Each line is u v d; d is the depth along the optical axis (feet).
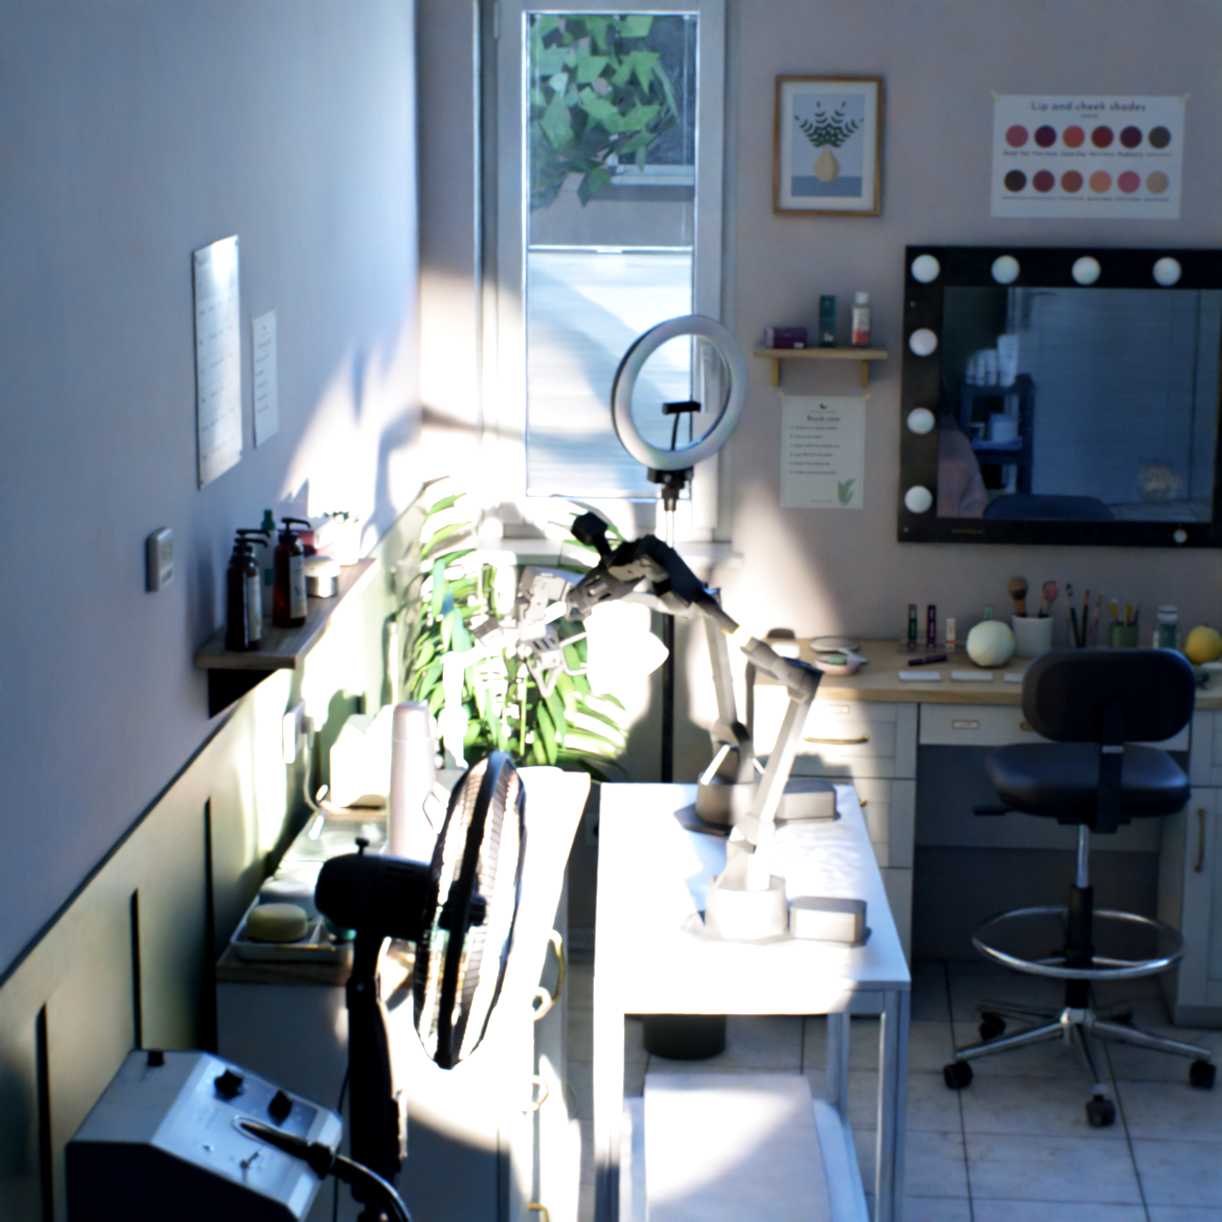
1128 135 21.372
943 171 21.537
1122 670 18.971
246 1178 11.299
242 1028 14.608
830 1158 17.623
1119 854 22.529
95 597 12.489
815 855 16.718
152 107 13.325
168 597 13.863
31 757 11.545
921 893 22.722
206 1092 11.847
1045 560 22.090
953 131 21.470
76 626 12.186
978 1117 19.589
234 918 15.592
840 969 14.755
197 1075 11.960
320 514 17.920
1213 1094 20.031
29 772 11.521
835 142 21.520
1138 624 21.768
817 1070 20.428
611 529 21.672
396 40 20.540
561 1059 18.486
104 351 12.549
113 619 12.811
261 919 14.606
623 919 15.534
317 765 17.956
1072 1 21.207
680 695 22.541
